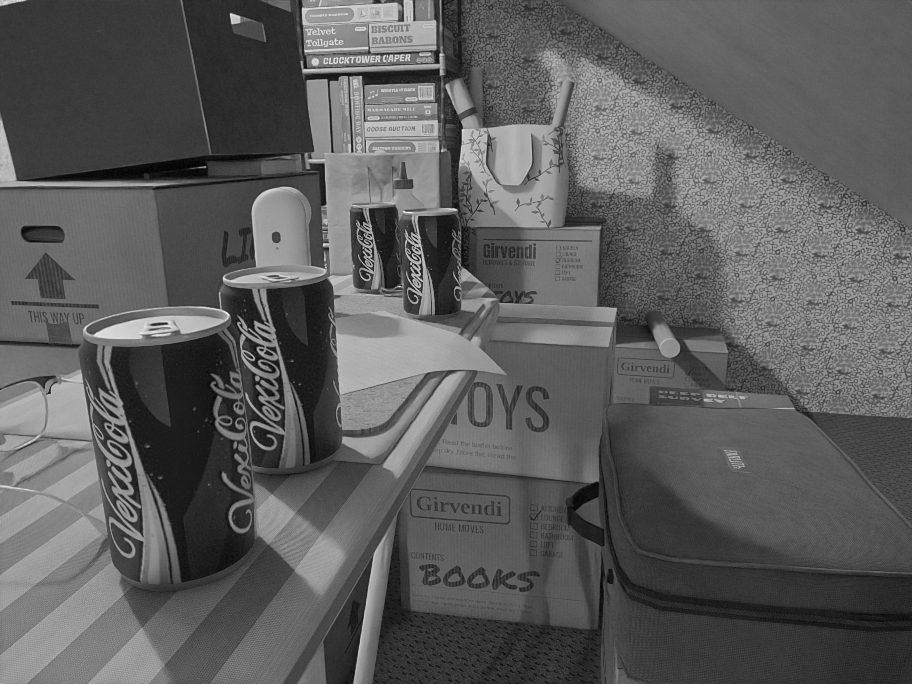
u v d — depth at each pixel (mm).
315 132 2607
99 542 358
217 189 1325
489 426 1491
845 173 2312
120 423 293
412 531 1581
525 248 2508
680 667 886
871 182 2173
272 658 276
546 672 1443
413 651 1508
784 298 2719
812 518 924
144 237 1173
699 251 2740
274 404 411
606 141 2707
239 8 1427
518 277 2542
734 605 846
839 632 835
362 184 2426
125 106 1324
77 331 1254
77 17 1300
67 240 1209
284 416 413
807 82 1499
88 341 295
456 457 1532
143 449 295
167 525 305
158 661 274
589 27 2615
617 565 930
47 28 1320
